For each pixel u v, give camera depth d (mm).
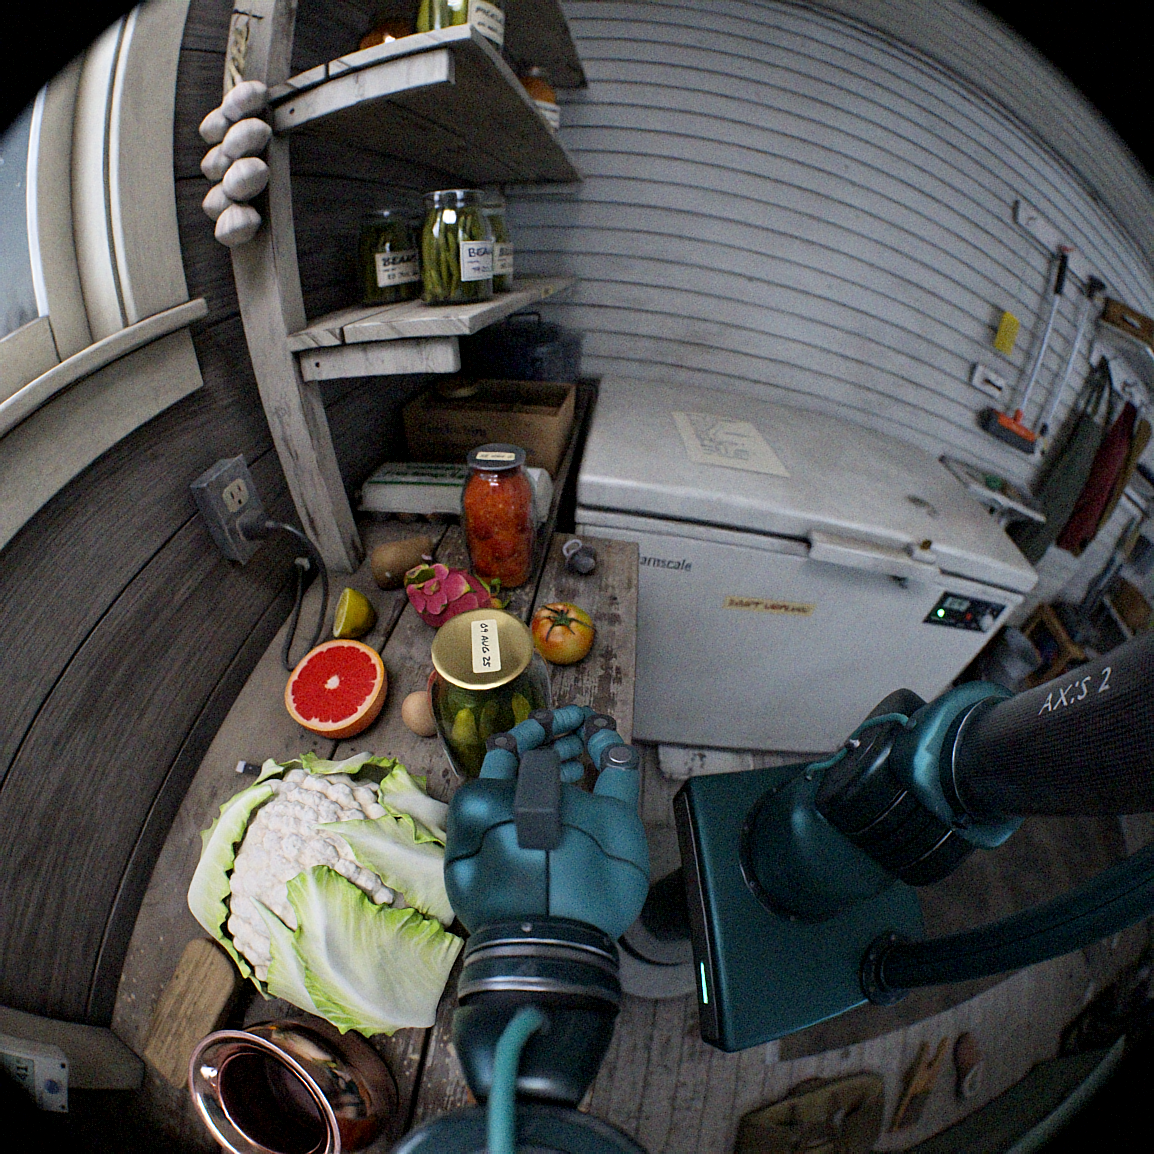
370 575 560
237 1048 112
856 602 734
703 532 688
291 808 213
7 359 98
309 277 413
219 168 159
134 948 179
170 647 328
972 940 169
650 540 720
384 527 640
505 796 154
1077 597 1217
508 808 148
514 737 234
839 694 946
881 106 371
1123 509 791
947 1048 412
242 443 396
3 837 92
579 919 127
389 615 509
